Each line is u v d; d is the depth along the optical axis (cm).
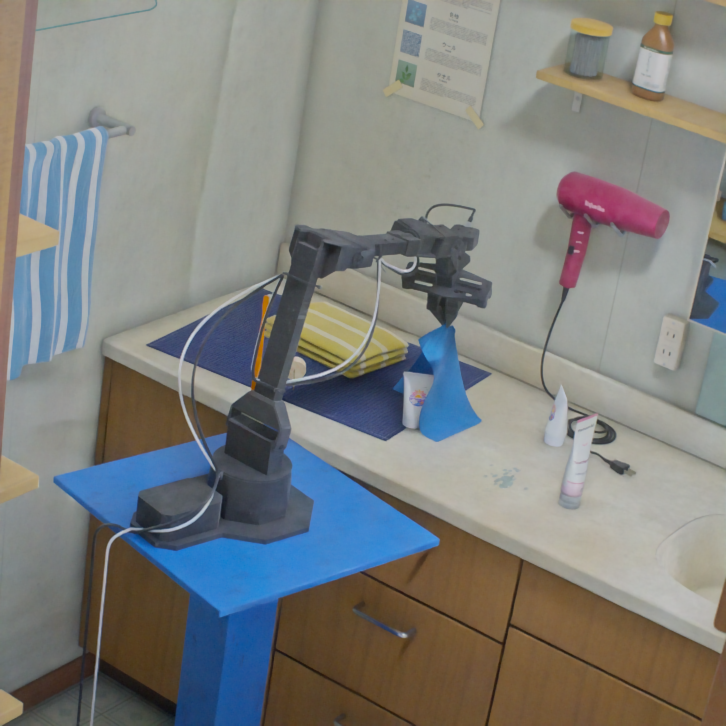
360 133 366.9
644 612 291.4
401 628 323.6
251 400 284.1
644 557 302.5
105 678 383.4
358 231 373.4
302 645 338.7
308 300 280.1
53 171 305.7
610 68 330.7
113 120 321.0
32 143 302.4
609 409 347.2
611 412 347.1
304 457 309.2
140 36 325.5
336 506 295.8
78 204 315.0
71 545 363.1
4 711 239.5
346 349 346.9
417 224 303.3
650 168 331.2
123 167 334.9
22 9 153.1
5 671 359.9
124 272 346.2
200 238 361.6
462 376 354.9
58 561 361.4
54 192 307.3
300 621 337.4
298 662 340.8
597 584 295.3
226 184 362.0
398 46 355.8
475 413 339.8
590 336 347.7
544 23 336.2
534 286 352.2
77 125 320.7
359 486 302.9
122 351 344.8
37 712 369.0
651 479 328.3
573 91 336.4
